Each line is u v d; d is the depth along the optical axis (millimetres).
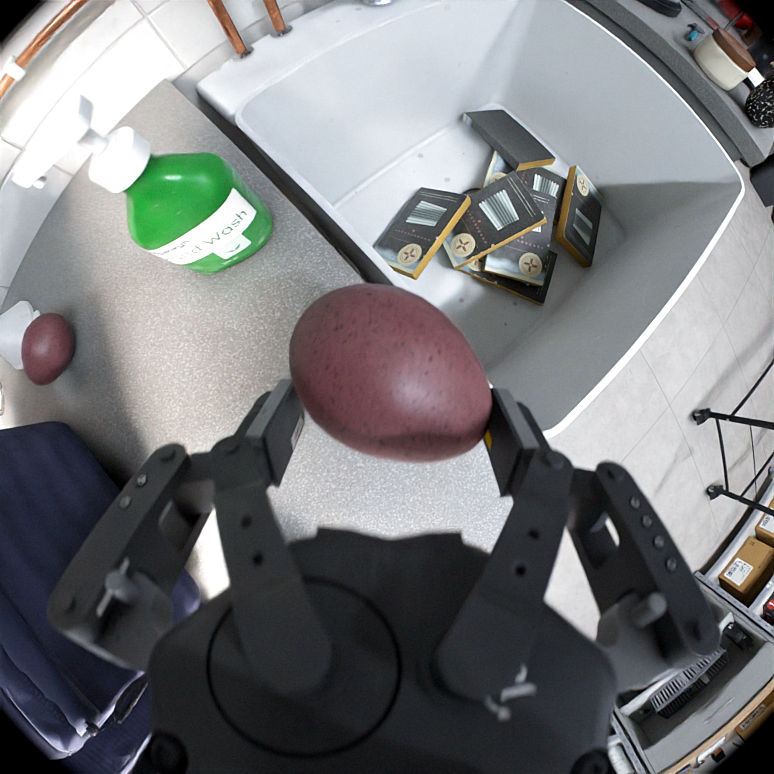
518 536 52
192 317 224
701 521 1078
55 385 235
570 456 1102
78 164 225
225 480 68
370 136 444
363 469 222
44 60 86
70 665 73
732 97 178
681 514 1084
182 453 74
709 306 1040
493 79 457
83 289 229
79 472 182
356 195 558
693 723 399
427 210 508
